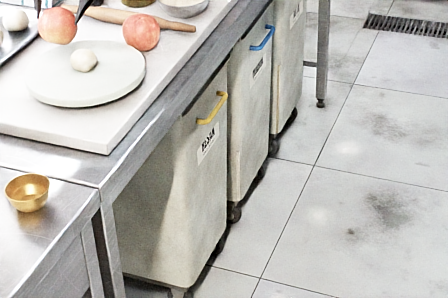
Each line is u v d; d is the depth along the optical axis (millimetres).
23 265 1243
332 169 2825
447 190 2697
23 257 1258
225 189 2319
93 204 1386
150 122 1564
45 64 1640
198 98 1918
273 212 2641
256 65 2363
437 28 3693
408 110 3114
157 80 1638
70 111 1553
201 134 2020
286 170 2828
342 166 2833
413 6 3869
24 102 1589
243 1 2004
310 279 2379
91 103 1529
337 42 3602
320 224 2581
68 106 1530
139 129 1545
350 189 2724
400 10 3840
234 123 2328
